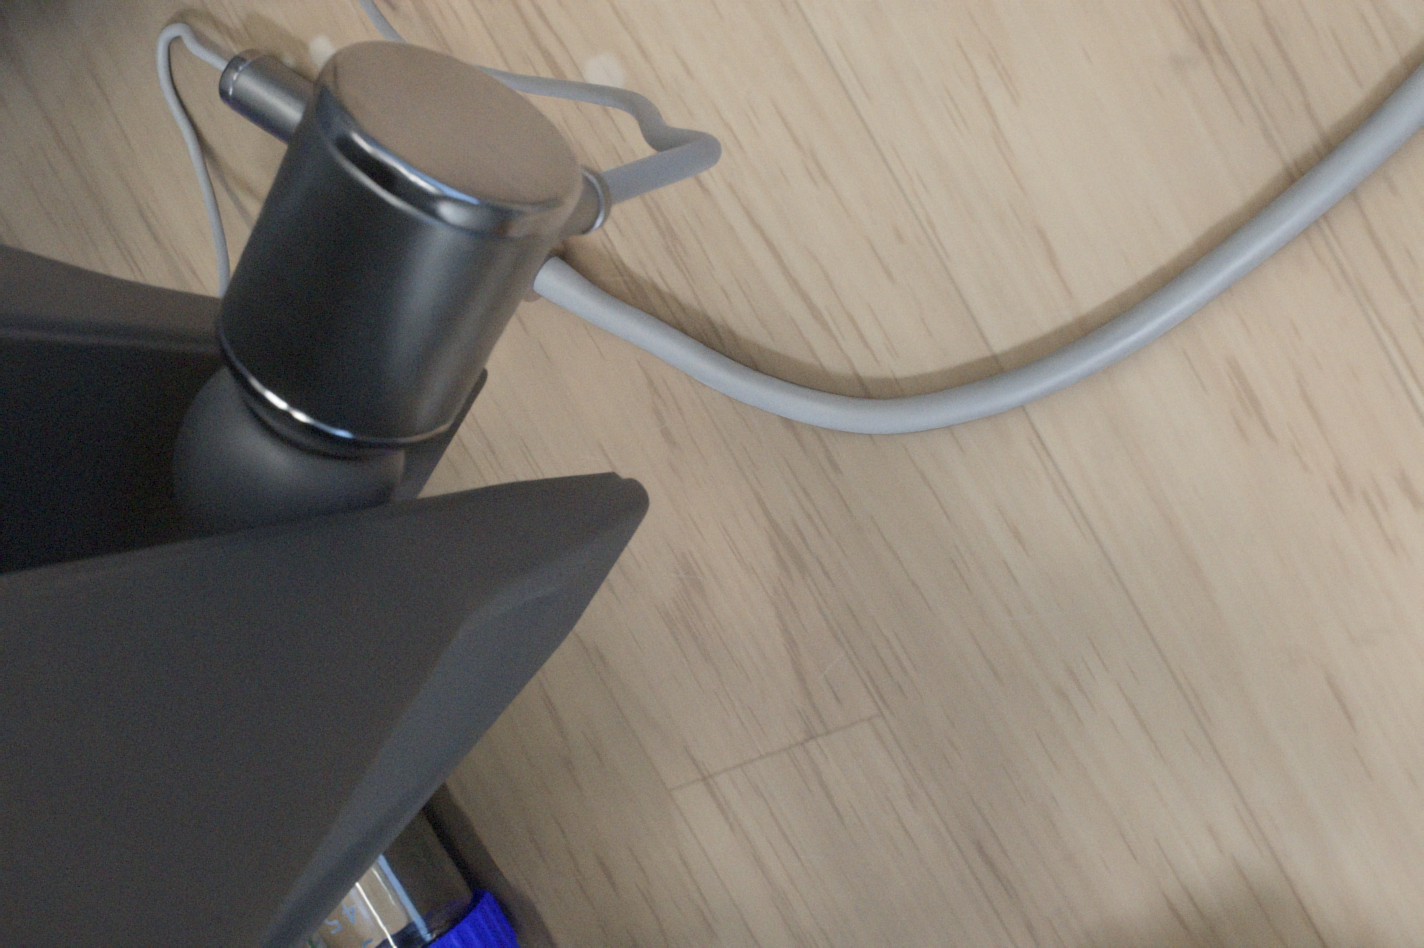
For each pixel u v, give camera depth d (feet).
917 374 0.754
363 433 0.246
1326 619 0.704
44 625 0.181
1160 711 0.754
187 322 0.278
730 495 0.823
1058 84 0.680
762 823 0.884
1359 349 0.661
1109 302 0.701
